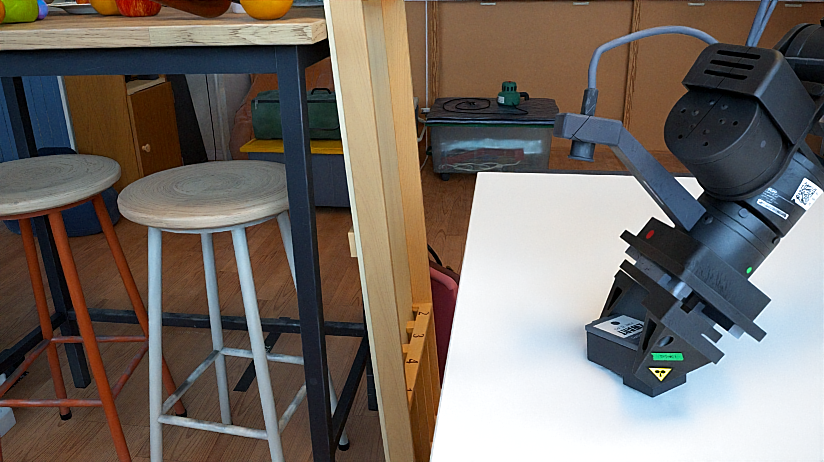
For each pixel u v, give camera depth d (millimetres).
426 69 3606
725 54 391
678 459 366
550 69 3633
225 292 2145
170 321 1539
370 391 1535
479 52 3648
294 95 855
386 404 1063
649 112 3622
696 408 408
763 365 450
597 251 639
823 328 494
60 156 1280
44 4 1027
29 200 1047
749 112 355
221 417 1476
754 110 353
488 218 728
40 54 883
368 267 975
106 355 1795
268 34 800
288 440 1460
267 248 2482
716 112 372
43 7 1024
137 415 1547
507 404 417
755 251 400
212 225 966
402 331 1277
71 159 1258
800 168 389
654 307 378
